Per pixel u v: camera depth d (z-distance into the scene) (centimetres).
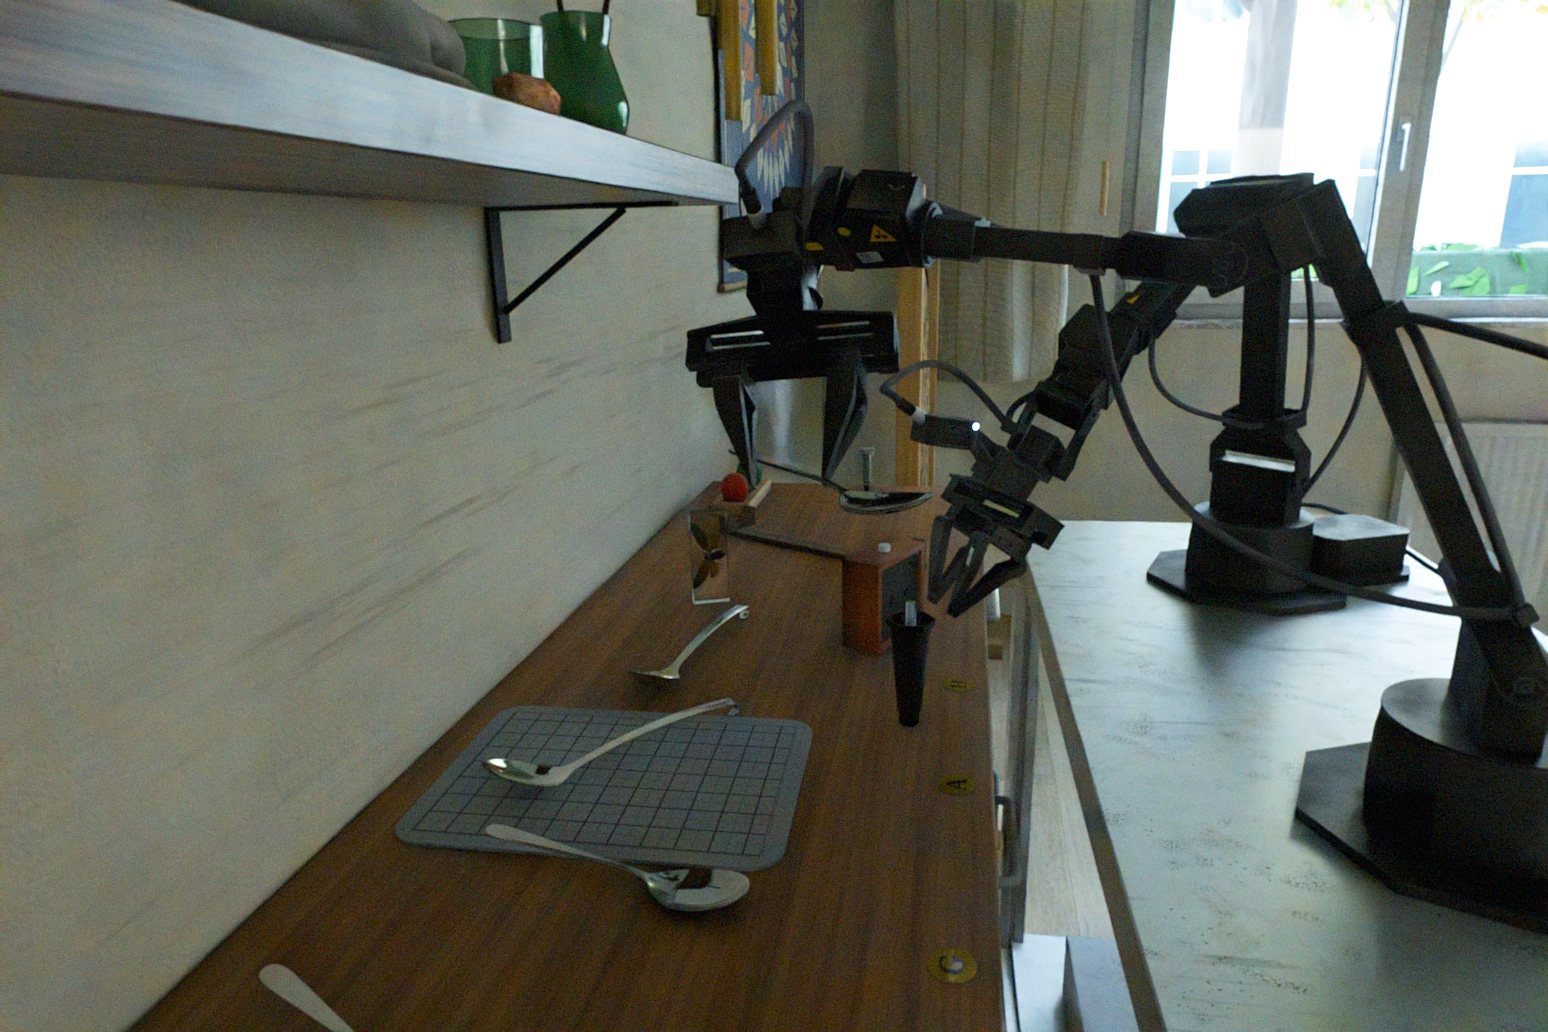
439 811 75.1
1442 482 58.4
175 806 58.3
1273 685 85.6
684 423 162.1
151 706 56.4
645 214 139.3
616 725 88.0
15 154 37.5
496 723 88.9
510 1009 55.8
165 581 57.1
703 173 87.1
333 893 66.3
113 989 54.4
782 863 68.4
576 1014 55.3
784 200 71.3
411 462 82.2
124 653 54.4
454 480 89.2
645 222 139.4
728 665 100.8
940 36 264.0
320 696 71.4
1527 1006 49.7
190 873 59.7
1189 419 297.9
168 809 57.8
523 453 103.1
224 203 60.7
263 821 65.9
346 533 73.8
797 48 247.7
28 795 49.0
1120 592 108.7
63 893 51.1
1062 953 150.0
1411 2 262.7
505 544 99.6
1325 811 65.3
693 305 165.2
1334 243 57.2
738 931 61.7
